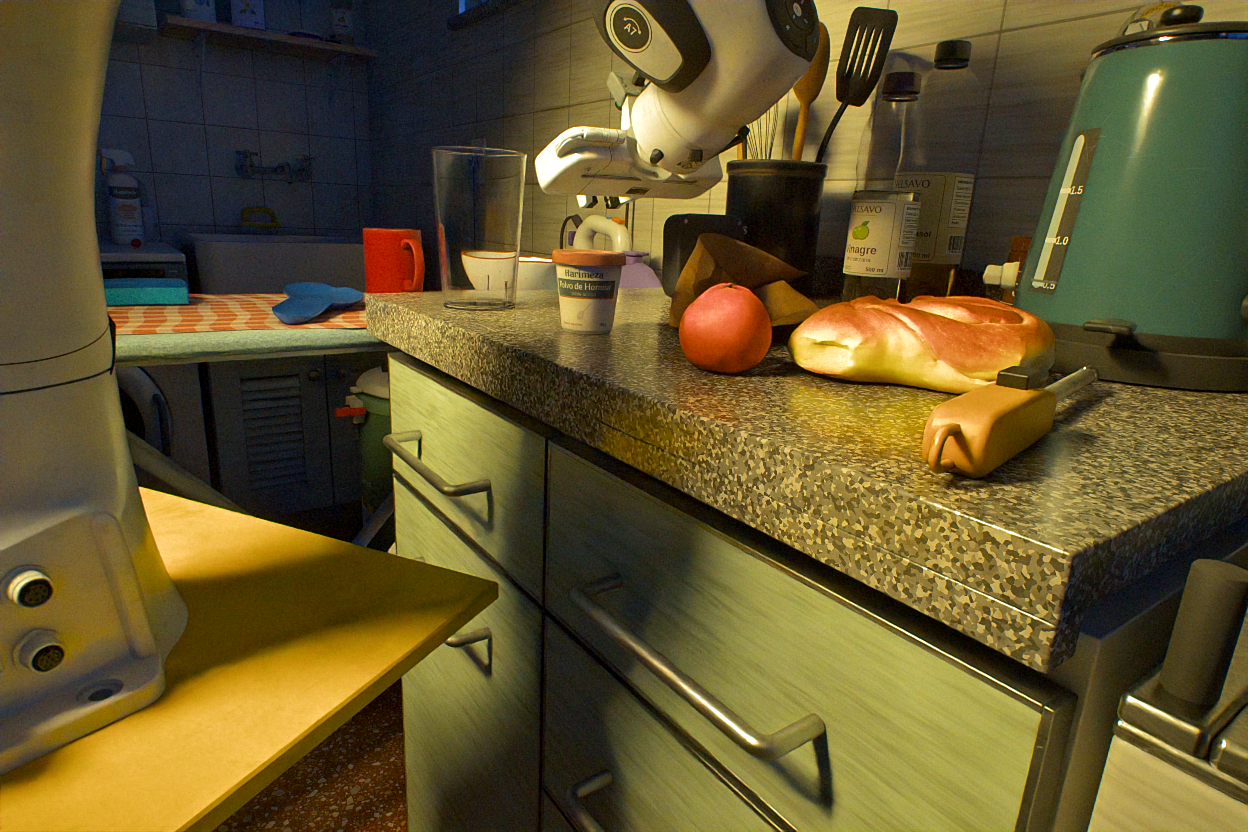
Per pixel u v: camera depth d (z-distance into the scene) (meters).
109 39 0.292
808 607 0.332
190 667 0.354
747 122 0.626
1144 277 0.466
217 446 2.018
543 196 1.612
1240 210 0.448
